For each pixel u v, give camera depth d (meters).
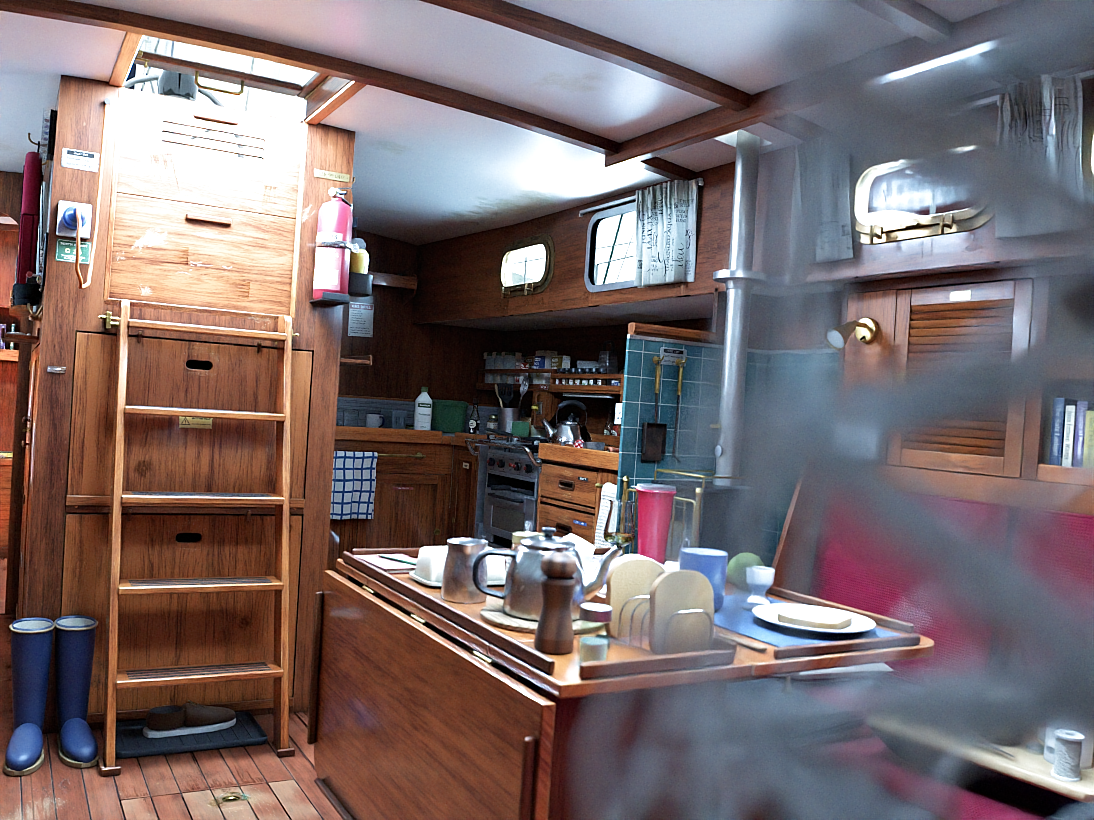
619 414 3.919
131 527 2.863
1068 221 0.060
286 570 2.835
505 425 4.603
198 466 2.953
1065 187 0.060
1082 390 0.080
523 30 2.123
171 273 2.901
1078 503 2.047
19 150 3.650
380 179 3.768
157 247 2.878
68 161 2.733
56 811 2.266
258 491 3.048
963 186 0.085
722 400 2.748
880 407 0.090
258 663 2.807
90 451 2.797
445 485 4.540
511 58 2.388
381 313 4.902
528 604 1.378
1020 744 0.071
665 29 2.117
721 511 0.082
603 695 1.187
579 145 2.908
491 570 1.674
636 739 1.215
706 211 3.034
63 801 2.321
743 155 2.727
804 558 0.101
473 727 1.246
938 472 0.087
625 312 3.871
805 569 0.101
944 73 0.084
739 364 2.728
